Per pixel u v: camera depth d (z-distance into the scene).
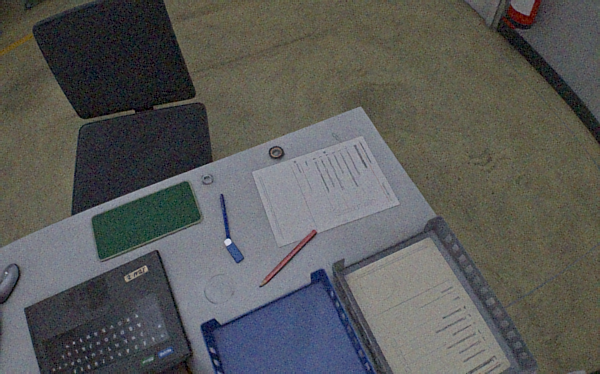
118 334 0.765
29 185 1.832
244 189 0.940
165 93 1.389
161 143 1.351
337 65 2.163
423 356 0.743
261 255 0.857
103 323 0.776
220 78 2.137
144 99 1.387
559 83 1.985
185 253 0.864
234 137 1.938
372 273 0.825
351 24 2.325
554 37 1.894
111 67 1.260
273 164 0.974
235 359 0.751
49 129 2.001
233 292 0.819
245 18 2.378
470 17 2.336
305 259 0.849
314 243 0.867
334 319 0.783
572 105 1.955
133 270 0.831
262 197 0.926
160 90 1.372
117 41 1.194
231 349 0.760
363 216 0.895
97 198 1.260
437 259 0.836
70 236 0.891
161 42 1.227
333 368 0.739
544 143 1.870
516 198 1.729
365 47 2.226
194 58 2.219
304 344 0.761
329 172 0.956
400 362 0.739
